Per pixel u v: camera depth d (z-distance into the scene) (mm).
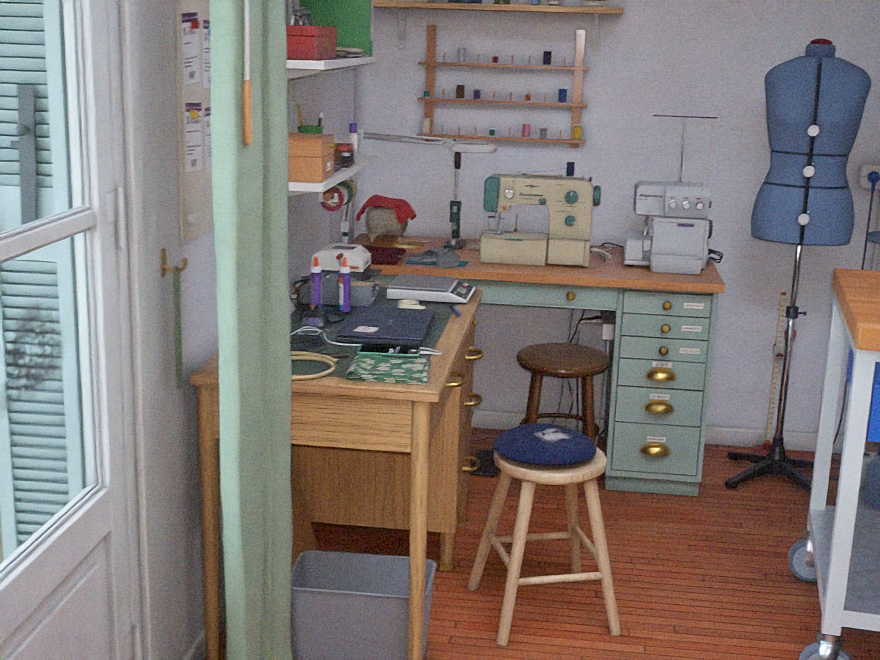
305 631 2785
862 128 4130
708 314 3771
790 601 3236
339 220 4181
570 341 4429
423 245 4182
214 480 2657
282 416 2457
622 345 3832
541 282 3780
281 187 2328
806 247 4255
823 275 4272
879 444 3890
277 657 2611
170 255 2481
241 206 2203
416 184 4381
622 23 4146
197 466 2748
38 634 1986
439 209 4393
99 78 2083
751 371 4392
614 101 4216
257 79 2179
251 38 2145
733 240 4282
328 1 3274
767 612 3171
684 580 3341
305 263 3704
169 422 2538
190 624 2768
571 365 3796
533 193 3900
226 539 2316
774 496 3975
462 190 4364
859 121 3760
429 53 4247
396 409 2558
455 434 3244
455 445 3251
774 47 4101
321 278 3176
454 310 3228
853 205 3846
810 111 3736
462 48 4196
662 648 2966
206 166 2662
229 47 2086
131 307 2281
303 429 2598
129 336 2288
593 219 4329
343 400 2569
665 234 3898
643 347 3824
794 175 3813
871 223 4205
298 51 2761
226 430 2254
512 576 2942
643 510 3824
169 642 2626
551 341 4462
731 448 4428
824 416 3227
